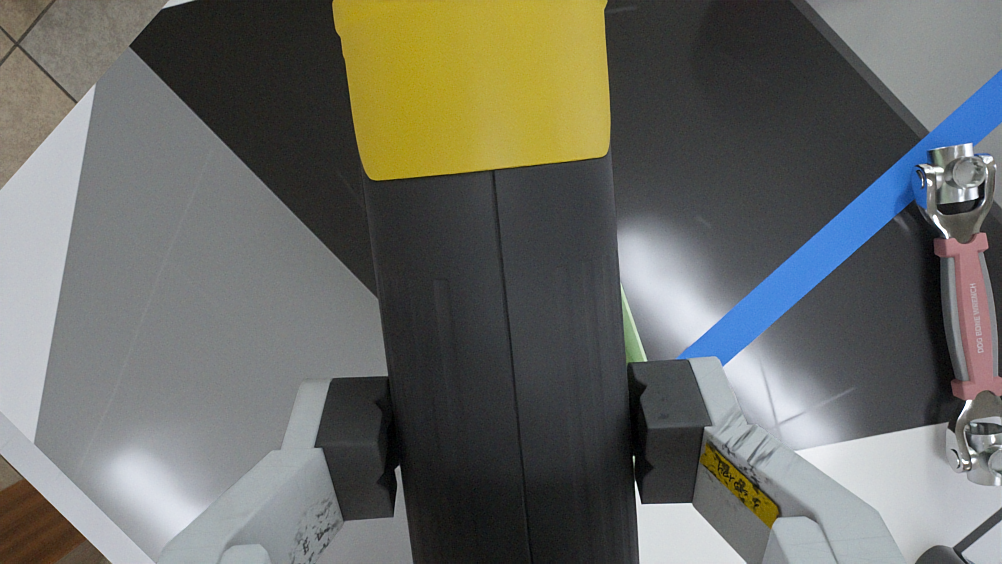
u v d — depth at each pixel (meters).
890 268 0.539
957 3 0.516
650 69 0.535
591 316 0.101
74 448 0.597
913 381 0.547
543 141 0.093
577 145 0.096
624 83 0.537
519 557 0.102
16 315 0.588
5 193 0.578
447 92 0.091
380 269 0.105
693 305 0.551
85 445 0.597
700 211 0.543
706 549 0.571
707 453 0.104
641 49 0.534
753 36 0.527
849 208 0.536
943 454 0.551
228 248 0.570
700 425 0.104
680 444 0.106
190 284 0.576
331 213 0.562
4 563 0.927
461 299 0.096
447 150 0.092
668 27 0.531
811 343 0.549
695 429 0.105
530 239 0.094
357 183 0.558
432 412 0.102
